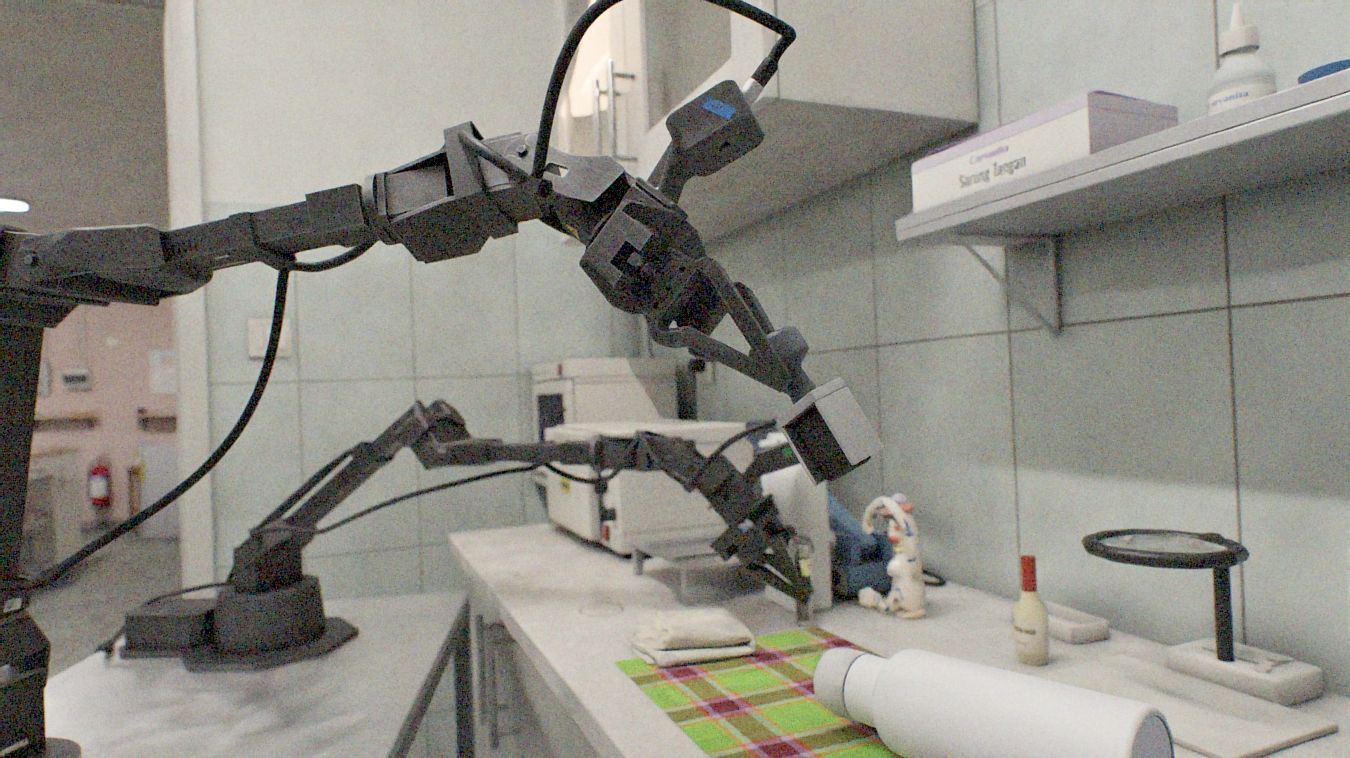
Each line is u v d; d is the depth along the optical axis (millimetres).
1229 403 703
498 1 1968
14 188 5486
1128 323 791
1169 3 741
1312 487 645
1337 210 622
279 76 1776
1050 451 883
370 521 1827
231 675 945
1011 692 482
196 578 1681
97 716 833
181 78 1691
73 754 553
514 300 1966
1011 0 913
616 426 1415
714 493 886
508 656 1207
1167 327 754
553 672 770
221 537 1712
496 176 480
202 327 1695
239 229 492
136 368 7851
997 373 951
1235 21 618
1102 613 829
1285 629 667
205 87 1720
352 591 1809
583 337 2032
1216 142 552
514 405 1960
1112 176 627
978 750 479
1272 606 676
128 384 7822
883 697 534
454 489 1900
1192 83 724
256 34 1760
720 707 649
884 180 1135
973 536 996
